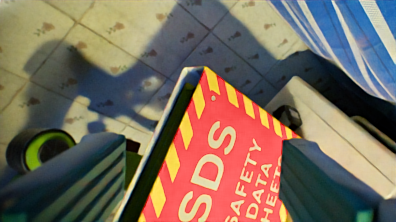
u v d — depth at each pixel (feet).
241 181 1.587
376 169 1.728
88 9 1.892
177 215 1.287
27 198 0.185
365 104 3.186
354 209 0.206
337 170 0.270
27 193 0.196
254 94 2.913
